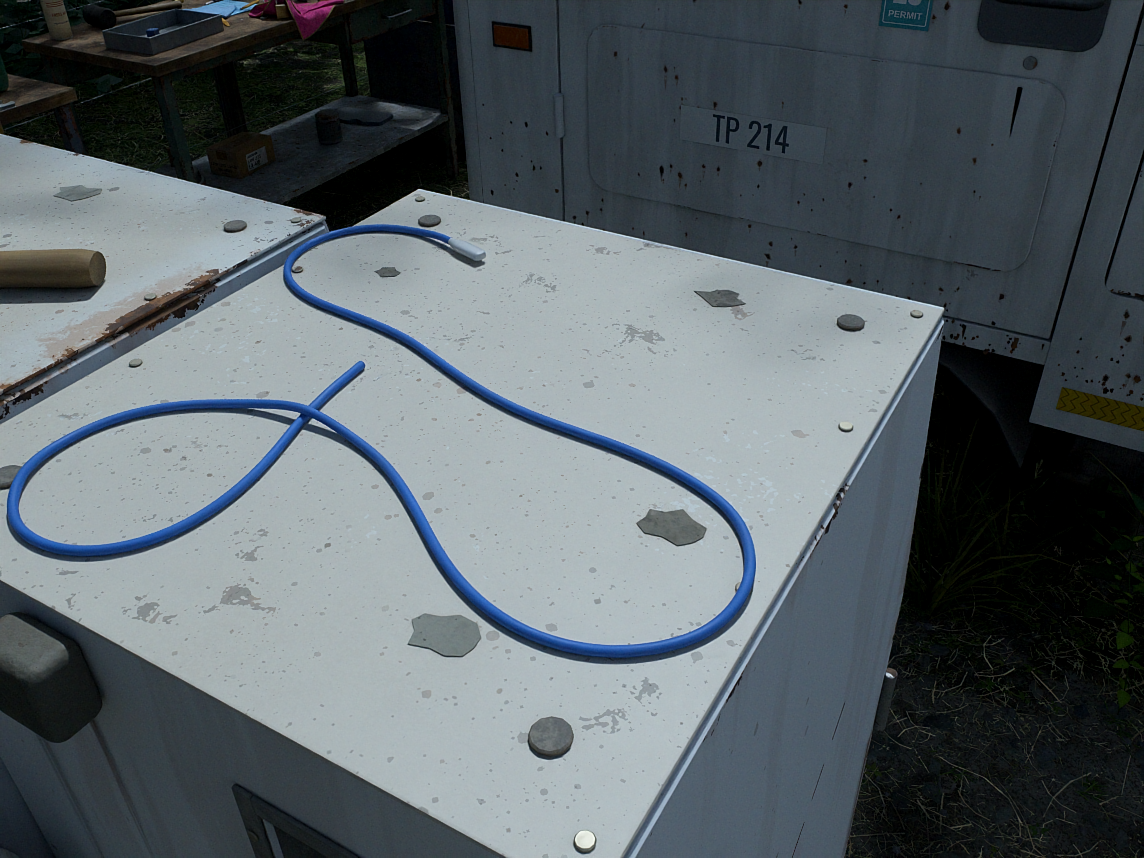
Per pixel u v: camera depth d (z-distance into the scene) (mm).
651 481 532
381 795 389
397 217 814
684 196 2133
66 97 2805
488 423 578
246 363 636
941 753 1992
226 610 462
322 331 667
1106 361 1865
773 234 2079
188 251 770
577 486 530
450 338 657
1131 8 1570
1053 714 2063
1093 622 2264
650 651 432
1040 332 1900
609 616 454
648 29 1988
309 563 486
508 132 2286
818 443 557
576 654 437
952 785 1929
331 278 729
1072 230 1780
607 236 778
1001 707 2076
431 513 515
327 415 573
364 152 3948
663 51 1992
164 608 464
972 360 2095
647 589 468
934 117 1795
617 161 2172
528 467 544
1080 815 1876
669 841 407
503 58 2194
